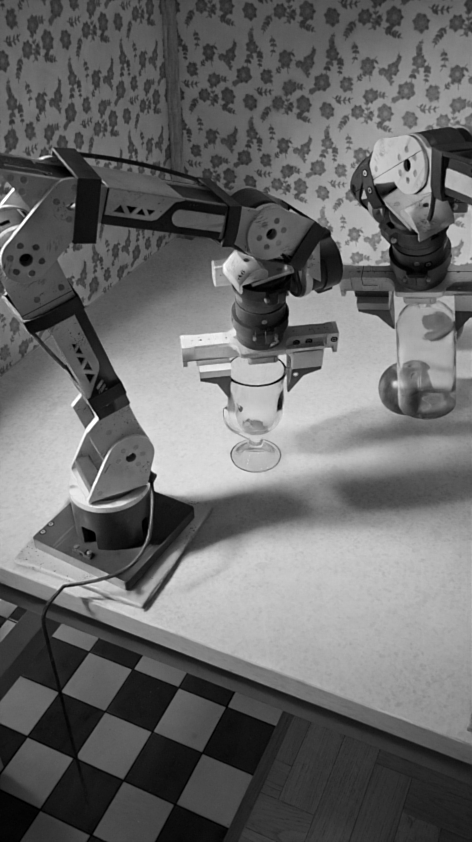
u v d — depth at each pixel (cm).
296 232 80.4
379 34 131.4
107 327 138.5
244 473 106.4
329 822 138.6
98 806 141.4
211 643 84.1
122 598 88.1
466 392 121.1
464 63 128.4
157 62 145.8
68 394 122.0
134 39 137.3
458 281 86.4
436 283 85.7
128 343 134.1
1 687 138.0
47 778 145.8
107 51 131.1
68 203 74.2
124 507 88.6
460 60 128.4
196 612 87.4
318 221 155.0
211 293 148.3
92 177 67.9
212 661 85.2
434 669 81.1
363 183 81.7
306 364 94.3
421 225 77.1
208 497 102.6
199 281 152.4
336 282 87.6
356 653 82.8
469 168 67.3
